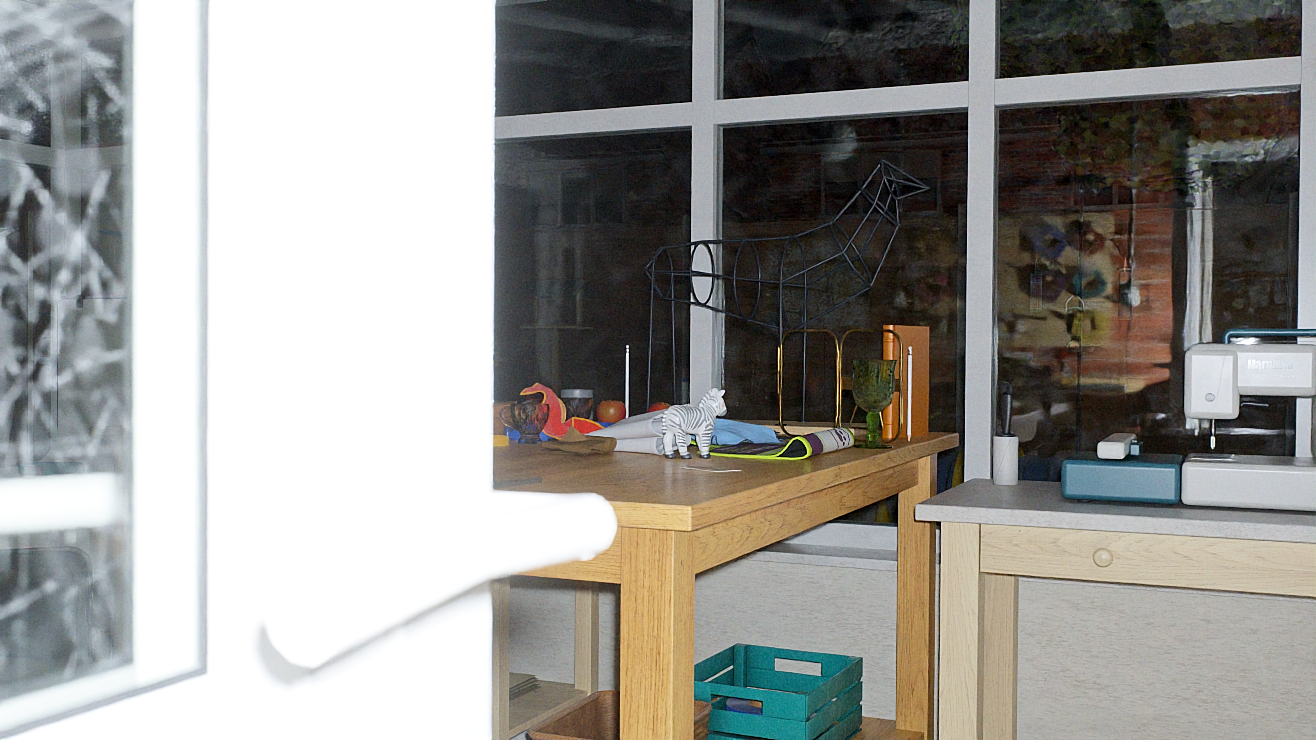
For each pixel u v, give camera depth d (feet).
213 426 1.076
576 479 5.936
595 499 1.202
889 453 7.721
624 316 29.265
